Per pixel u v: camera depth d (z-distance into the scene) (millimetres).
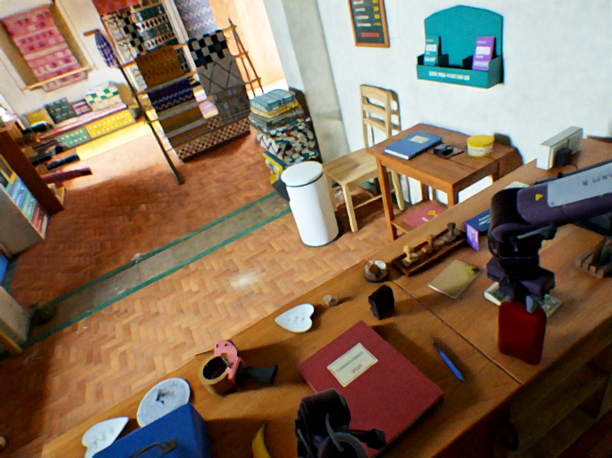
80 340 2833
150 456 864
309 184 2691
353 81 3039
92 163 6450
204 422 985
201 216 3914
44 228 4657
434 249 1274
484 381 897
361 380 951
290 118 3203
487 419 850
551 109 1741
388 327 1090
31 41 7069
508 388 871
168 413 943
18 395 2543
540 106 1780
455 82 2022
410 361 987
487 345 968
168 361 2444
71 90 7694
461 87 2130
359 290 1235
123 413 1087
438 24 2045
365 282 1257
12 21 6850
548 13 1561
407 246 1232
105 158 6487
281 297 2651
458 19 1924
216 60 4715
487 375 907
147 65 4391
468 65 1964
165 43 7693
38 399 2468
